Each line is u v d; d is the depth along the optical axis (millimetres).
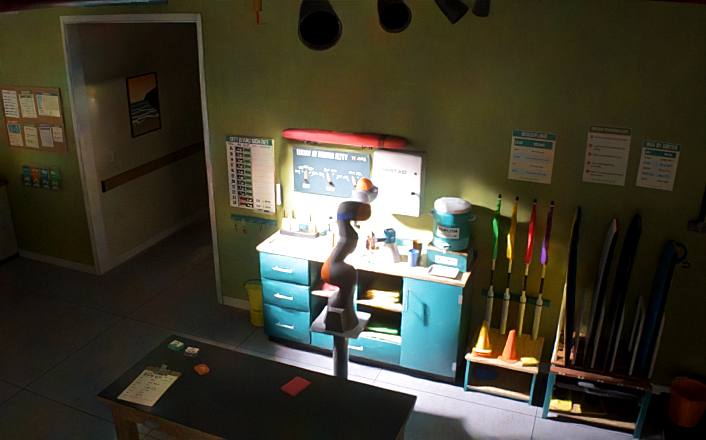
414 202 4542
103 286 6137
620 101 3884
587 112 3991
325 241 4720
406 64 4362
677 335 4247
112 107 6201
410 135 4535
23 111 6008
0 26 5768
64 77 5654
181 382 3355
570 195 4224
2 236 6539
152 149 6901
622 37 3746
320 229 5095
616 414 4145
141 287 6123
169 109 7078
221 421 3053
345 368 4207
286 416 3095
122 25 6141
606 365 3962
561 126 4089
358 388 3314
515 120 4198
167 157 7143
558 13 3849
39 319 5505
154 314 5623
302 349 5097
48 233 6496
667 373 4370
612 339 3858
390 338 4702
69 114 5786
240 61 4870
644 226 4091
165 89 6954
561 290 4485
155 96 6793
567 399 4309
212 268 6540
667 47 3660
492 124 4270
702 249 3984
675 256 3649
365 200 4044
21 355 4948
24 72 5841
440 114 4392
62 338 5211
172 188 7354
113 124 6254
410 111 4471
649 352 3830
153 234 7137
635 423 4144
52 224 6419
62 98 5753
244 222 5351
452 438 4067
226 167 5274
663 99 3774
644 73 3767
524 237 4460
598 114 3967
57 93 5741
